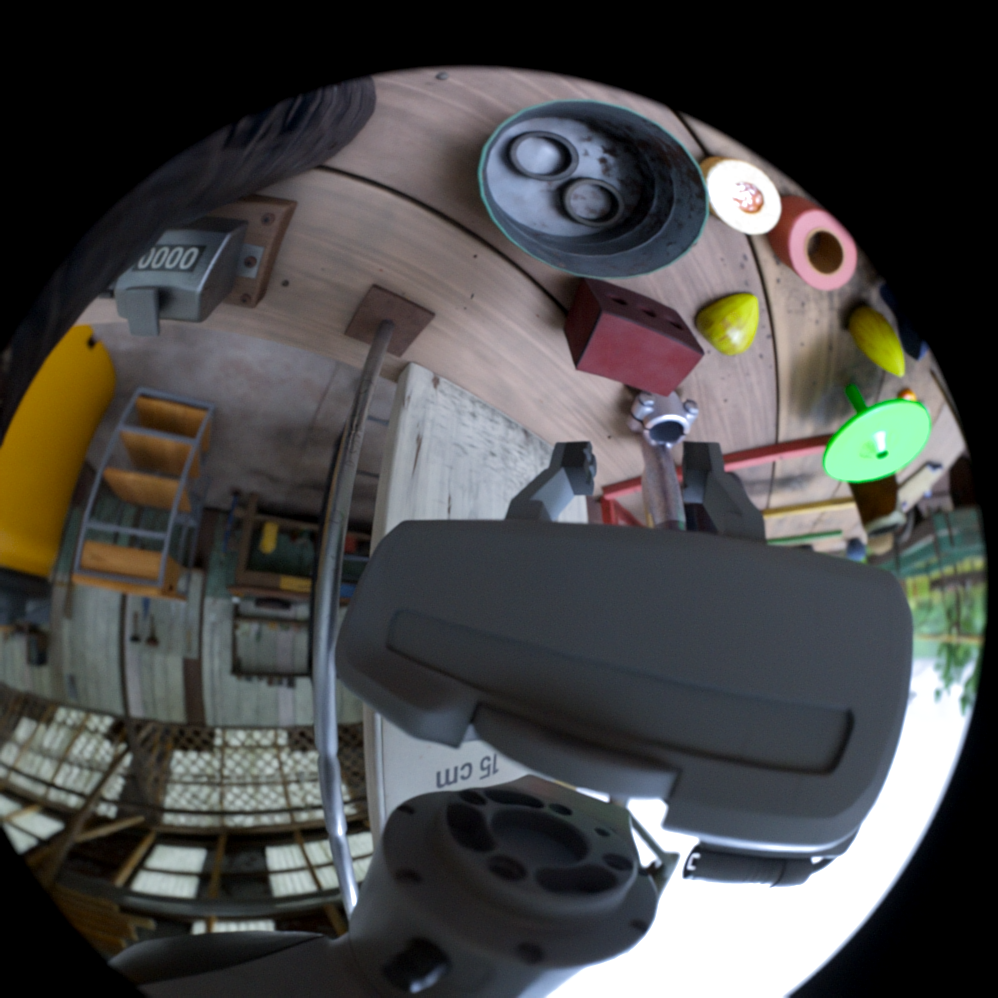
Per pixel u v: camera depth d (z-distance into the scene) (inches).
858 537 11.26
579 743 2.16
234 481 69.54
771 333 3.16
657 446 8.50
